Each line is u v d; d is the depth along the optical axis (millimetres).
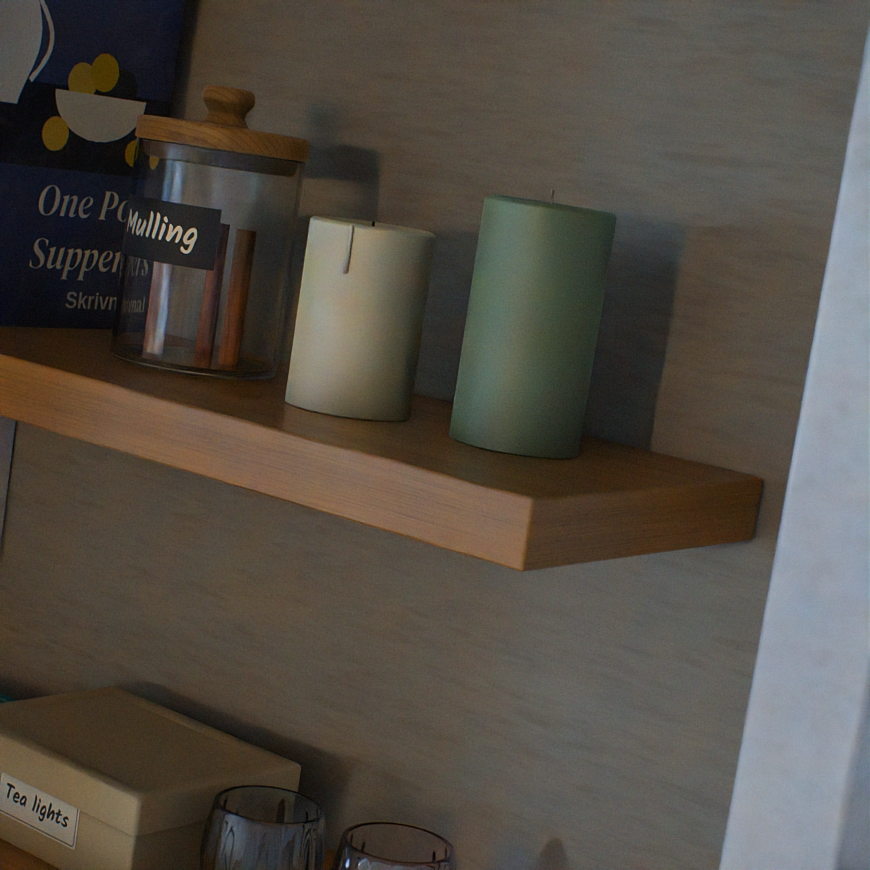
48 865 1167
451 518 921
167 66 1301
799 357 1059
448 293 1199
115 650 1382
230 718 1317
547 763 1164
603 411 1134
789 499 345
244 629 1307
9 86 1201
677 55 1099
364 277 1049
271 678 1294
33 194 1234
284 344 1280
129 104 1282
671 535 1002
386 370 1061
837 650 340
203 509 1327
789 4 1057
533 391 1012
